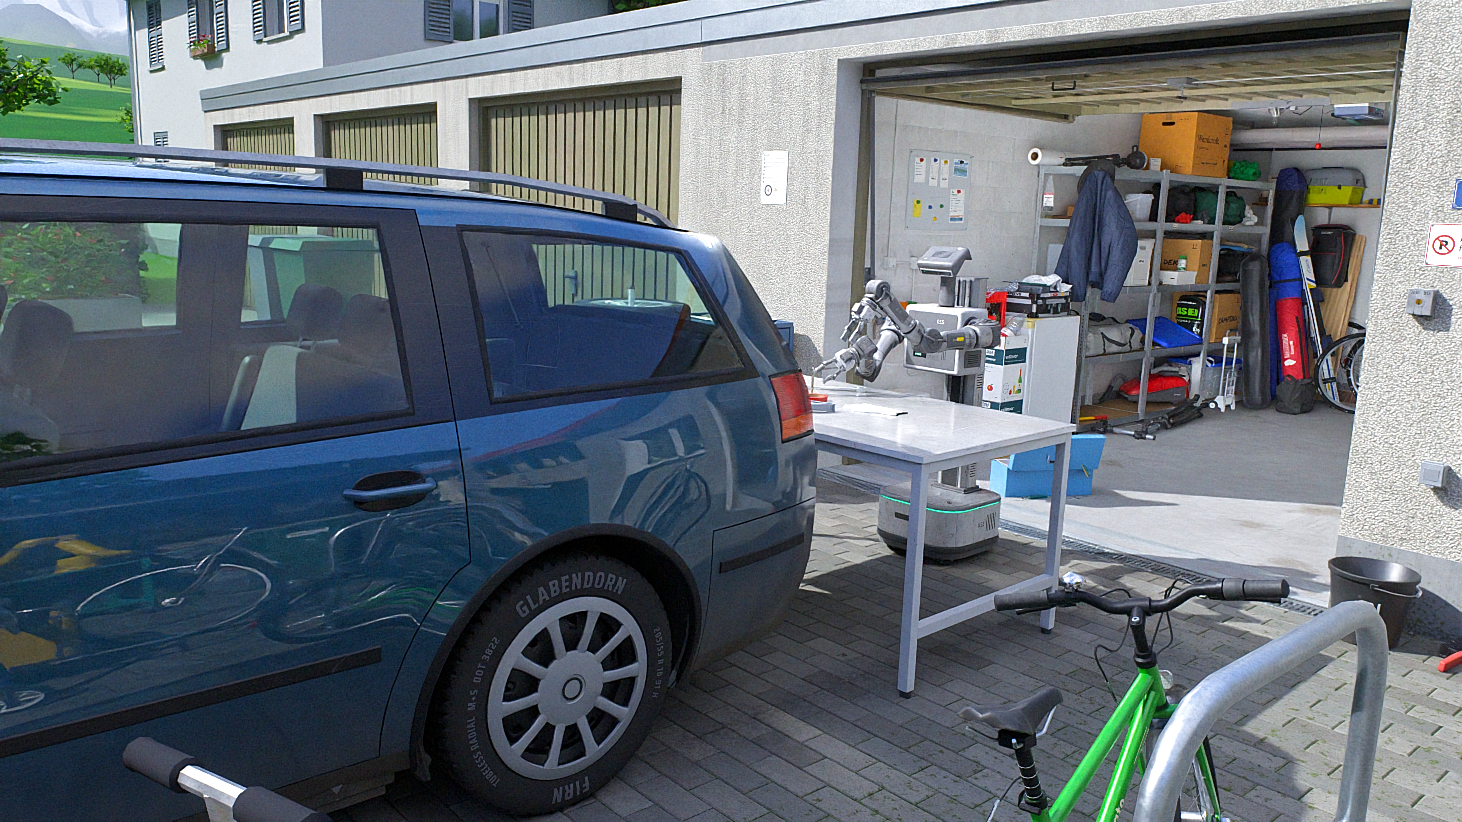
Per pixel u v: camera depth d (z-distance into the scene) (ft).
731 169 21.380
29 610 5.826
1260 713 10.767
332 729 7.184
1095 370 27.564
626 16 23.255
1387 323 12.990
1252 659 5.146
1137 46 16.926
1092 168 23.339
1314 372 28.578
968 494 15.435
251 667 6.645
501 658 7.939
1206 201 27.857
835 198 19.571
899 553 15.457
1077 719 10.492
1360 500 13.393
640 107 24.017
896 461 10.595
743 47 20.809
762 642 12.108
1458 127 12.271
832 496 18.436
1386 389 13.064
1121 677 11.499
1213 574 14.997
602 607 8.443
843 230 19.839
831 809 8.757
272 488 6.673
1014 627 12.808
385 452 7.165
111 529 6.087
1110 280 23.338
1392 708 10.992
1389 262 12.914
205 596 6.409
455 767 7.867
